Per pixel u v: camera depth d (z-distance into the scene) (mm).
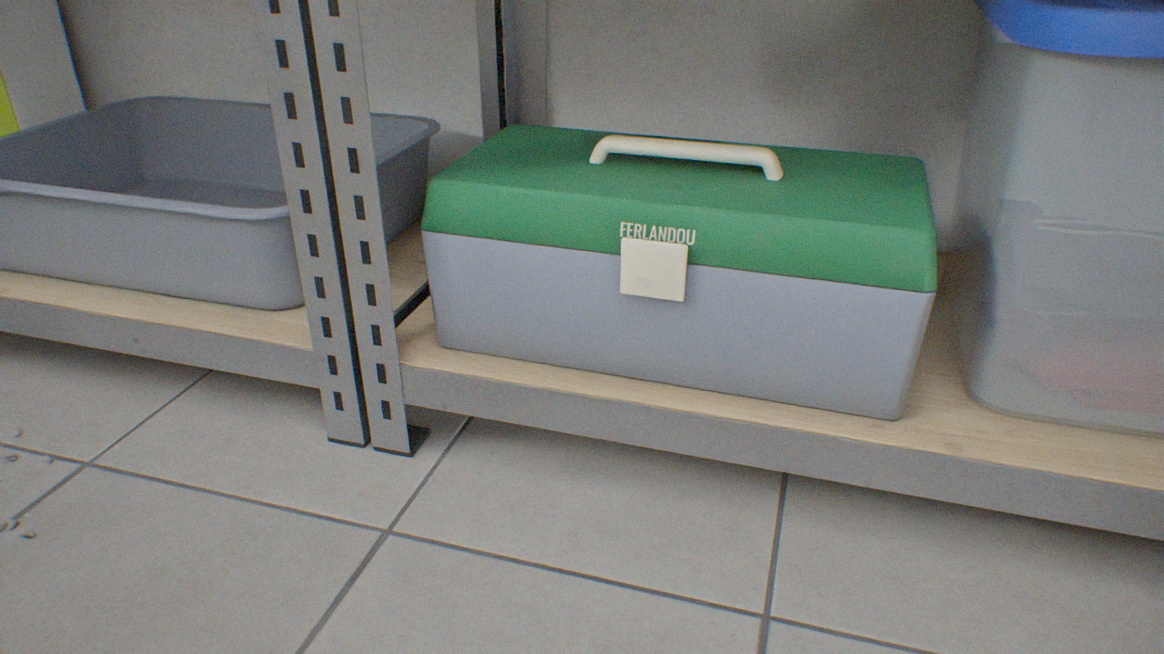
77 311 805
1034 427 630
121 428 802
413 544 662
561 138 772
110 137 1061
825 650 571
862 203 618
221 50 1098
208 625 590
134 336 797
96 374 888
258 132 1075
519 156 722
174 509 699
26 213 818
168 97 1104
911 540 665
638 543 663
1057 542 663
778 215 597
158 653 569
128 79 1163
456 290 700
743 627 588
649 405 661
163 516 691
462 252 679
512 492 718
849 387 632
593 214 634
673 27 916
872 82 882
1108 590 618
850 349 616
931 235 570
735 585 624
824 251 591
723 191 642
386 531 677
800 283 603
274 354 753
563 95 988
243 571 636
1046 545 660
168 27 1106
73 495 715
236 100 1126
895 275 581
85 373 890
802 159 714
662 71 941
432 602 609
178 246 781
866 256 583
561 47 963
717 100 938
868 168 692
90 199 764
